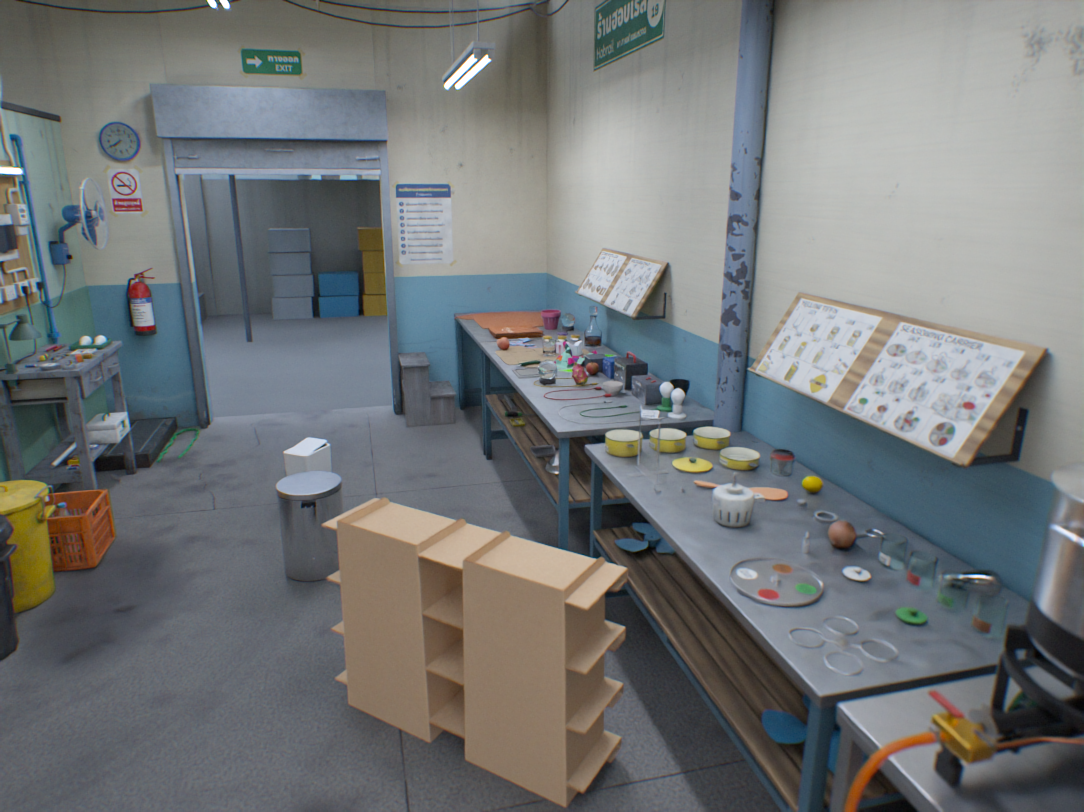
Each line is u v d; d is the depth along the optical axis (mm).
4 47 4807
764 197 2844
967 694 1387
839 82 2374
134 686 2726
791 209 2677
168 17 4982
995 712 1188
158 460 4983
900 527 2186
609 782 2284
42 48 4858
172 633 3051
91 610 3218
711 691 1993
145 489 4516
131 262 5320
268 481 4639
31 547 3182
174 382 5608
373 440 5395
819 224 2524
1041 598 1229
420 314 5926
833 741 1790
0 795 2236
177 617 3165
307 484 3440
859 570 1895
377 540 2347
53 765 2352
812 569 1945
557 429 3079
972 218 1905
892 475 2258
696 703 2634
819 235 2528
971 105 1884
